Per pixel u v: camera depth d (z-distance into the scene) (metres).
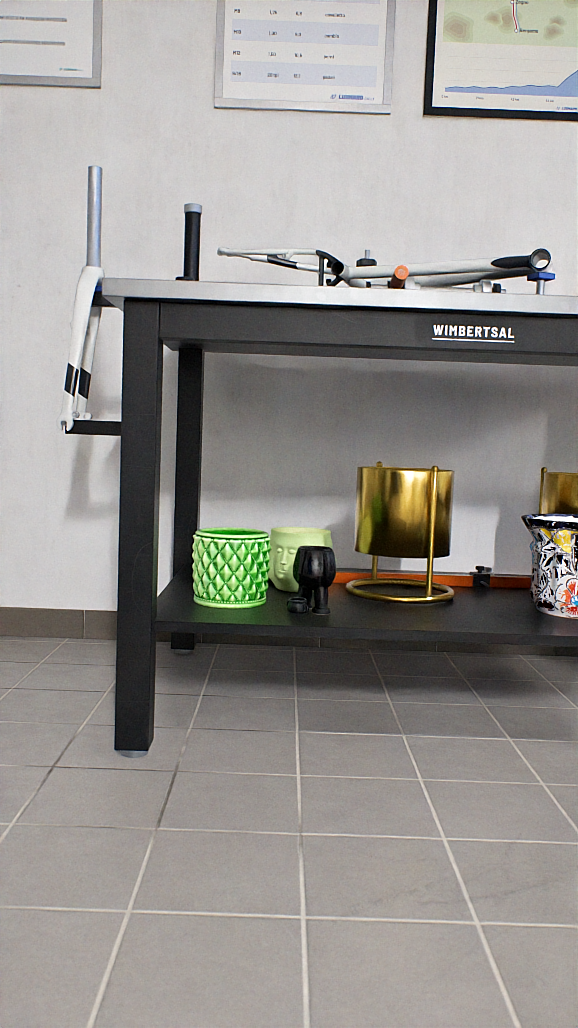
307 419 2.222
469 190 2.174
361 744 1.544
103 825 1.186
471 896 1.035
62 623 2.255
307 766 1.430
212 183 2.171
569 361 2.048
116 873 1.057
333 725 1.642
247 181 2.170
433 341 1.382
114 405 2.217
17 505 2.238
